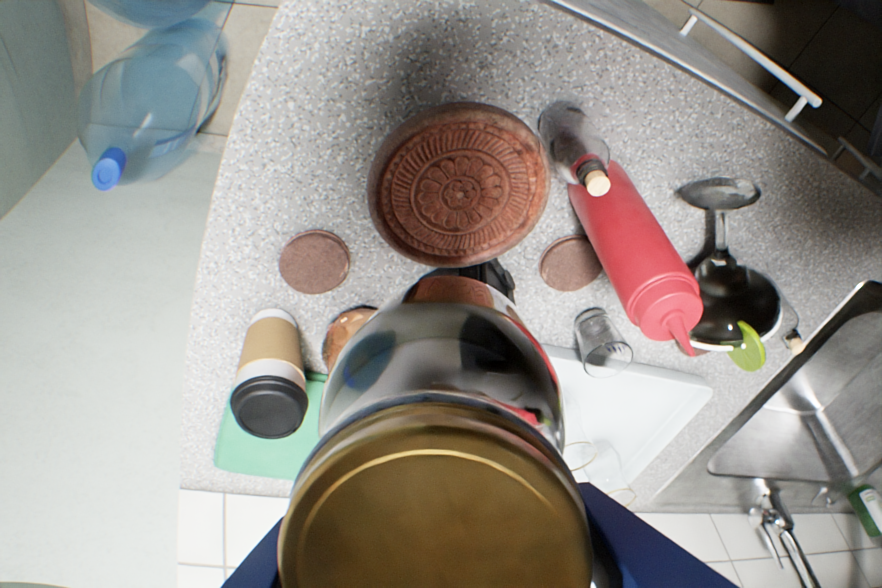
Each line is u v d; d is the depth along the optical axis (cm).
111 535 52.3
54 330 58.9
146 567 53.5
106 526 52.4
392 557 7.9
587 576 8.6
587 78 42.9
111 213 77.1
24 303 56.8
